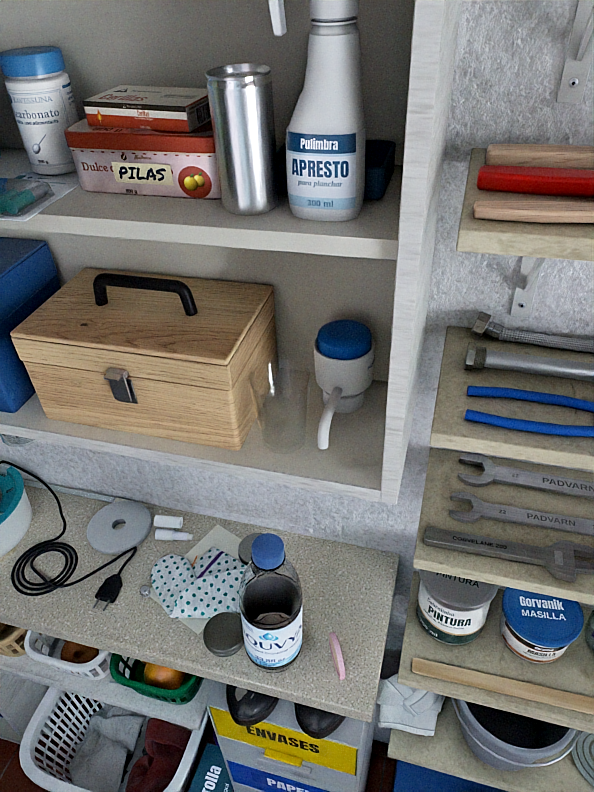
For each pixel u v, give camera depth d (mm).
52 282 813
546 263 647
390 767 1584
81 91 656
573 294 660
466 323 720
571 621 890
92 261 803
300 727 973
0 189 570
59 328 684
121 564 1052
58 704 1711
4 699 1473
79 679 1201
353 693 860
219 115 477
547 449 556
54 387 722
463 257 668
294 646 851
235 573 983
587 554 698
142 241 760
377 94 576
